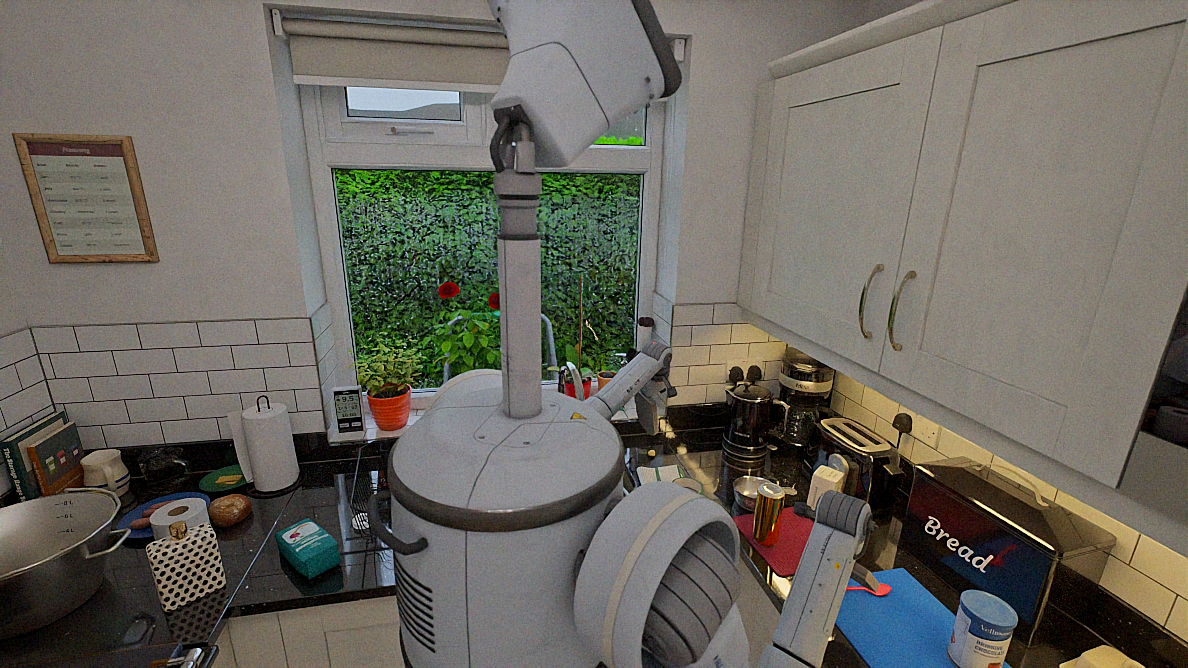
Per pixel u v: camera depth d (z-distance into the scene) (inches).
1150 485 28.01
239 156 56.05
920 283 42.12
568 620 24.28
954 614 44.53
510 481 22.46
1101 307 29.87
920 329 42.32
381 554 50.54
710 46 62.65
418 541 22.76
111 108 52.62
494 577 22.52
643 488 23.28
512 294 24.80
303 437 65.38
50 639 40.82
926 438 58.53
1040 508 41.84
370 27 56.87
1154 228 27.37
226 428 63.54
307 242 63.25
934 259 40.73
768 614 49.43
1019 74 34.07
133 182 54.10
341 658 49.33
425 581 23.58
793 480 64.15
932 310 41.46
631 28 21.08
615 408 54.20
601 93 22.90
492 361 68.41
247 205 57.52
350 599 46.27
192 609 43.83
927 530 49.33
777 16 63.24
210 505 54.54
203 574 44.72
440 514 22.17
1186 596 37.37
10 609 39.44
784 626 32.92
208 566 44.89
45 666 37.19
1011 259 35.11
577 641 25.00
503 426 25.80
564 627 24.25
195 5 51.64
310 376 63.80
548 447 24.03
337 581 47.10
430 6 55.68
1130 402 28.72
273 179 57.31
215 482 61.29
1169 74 26.74
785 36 64.11
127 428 61.23
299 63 57.41
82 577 43.05
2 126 51.28
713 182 67.54
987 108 36.29
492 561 22.35
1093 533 40.27
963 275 38.66
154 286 57.94
